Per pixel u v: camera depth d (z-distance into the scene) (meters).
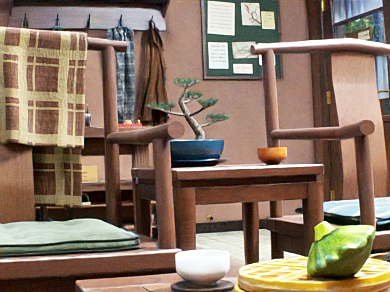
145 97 4.890
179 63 5.036
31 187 1.666
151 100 4.766
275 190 1.501
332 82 1.989
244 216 1.878
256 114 5.221
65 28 4.747
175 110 5.016
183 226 1.427
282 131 1.828
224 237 4.755
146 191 1.685
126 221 4.876
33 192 1.668
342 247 0.667
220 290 0.819
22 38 1.684
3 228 1.488
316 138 1.664
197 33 5.087
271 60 1.905
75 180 1.764
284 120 5.295
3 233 1.432
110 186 1.739
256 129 5.217
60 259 1.221
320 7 5.167
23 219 1.665
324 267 0.677
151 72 4.808
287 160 5.294
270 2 5.276
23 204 1.662
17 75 1.673
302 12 5.377
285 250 1.829
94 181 4.524
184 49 5.051
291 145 5.308
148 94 4.797
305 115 5.355
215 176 1.448
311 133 1.674
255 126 5.215
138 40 4.941
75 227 1.504
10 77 1.661
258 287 0.715
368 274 0.716
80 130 1.729
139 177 1.715
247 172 1.472
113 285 0.885
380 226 1.501
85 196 4.609
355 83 2.011
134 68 4.926
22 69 1.686
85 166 4.515
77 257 1.232
